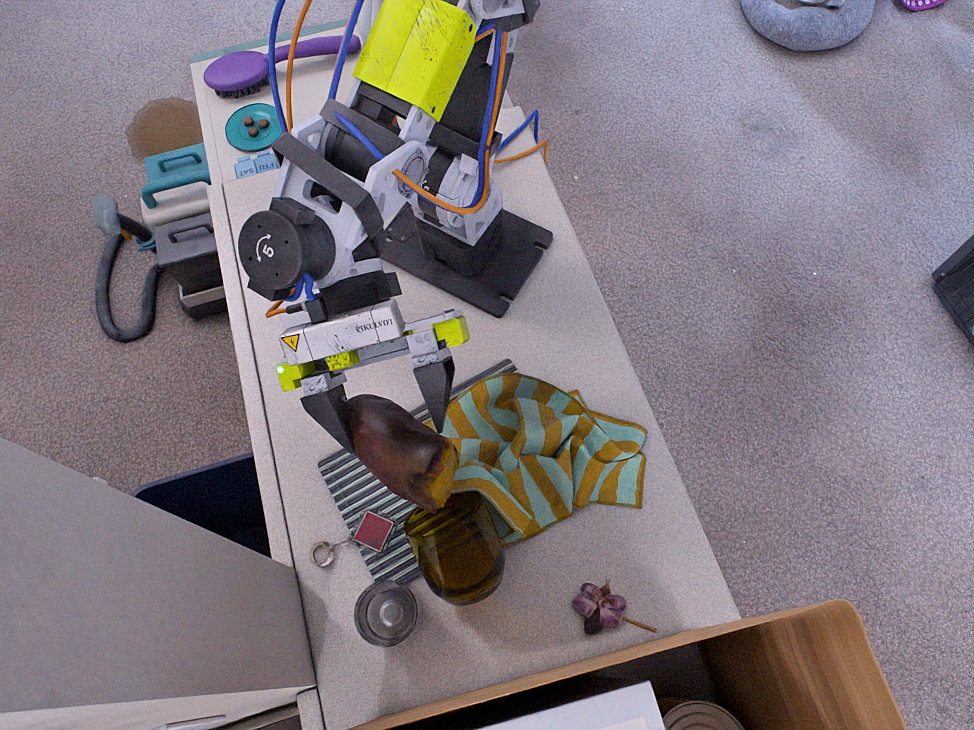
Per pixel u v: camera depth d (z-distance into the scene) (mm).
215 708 521
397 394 752
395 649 649
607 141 2048
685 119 2073
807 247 1883
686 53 2179
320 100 1057
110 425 1732
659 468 711
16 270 1925
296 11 2304
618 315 1816
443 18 510
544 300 794
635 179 1990
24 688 263
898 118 2052
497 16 541
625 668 637
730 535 1582
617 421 731
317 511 704
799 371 1738
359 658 647
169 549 421
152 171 1725
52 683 279
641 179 1989
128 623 350
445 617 659
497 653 645
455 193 664
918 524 1580
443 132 643
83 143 2101
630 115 2085
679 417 1699
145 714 404
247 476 1362
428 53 515
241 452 1694
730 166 1999
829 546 1566
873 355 1750
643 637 647
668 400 1717
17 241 1964
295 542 692
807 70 2137
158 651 371
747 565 1555
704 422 1692
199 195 1675
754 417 1693
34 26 2310
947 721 1421
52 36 2289
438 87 528
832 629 373
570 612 658
